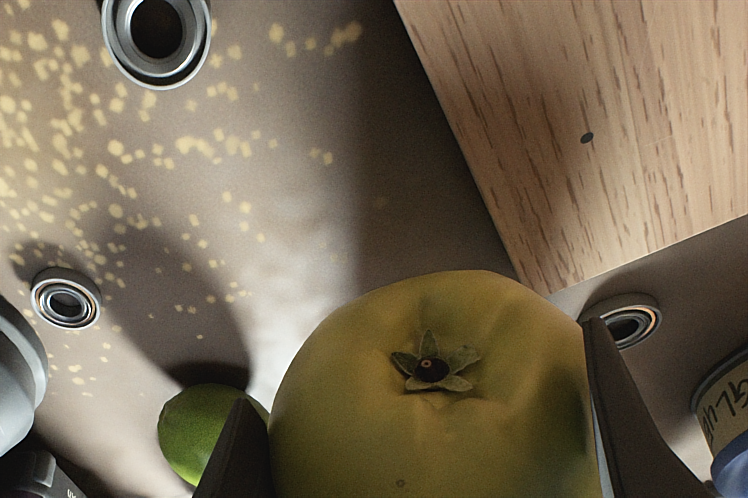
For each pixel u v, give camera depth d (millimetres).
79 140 197
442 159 195
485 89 158
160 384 316
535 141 170
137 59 167
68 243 235
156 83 173
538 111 162
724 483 280
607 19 142
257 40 167
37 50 173
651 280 234
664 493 78
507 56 151
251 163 200
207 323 271
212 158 200
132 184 210
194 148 197
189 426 281
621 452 84
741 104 157
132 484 425
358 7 159
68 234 231
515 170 178
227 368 300
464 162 196
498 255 228
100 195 215
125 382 316
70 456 393
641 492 79
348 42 166
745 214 206
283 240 228
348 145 193
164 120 189
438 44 149
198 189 210
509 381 108
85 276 249
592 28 144
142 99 184
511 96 159
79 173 208
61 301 265
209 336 279
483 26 145
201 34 161
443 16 144
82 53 173
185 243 232
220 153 198
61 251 239
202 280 248
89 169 206
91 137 196
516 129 167
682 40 145
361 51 168
